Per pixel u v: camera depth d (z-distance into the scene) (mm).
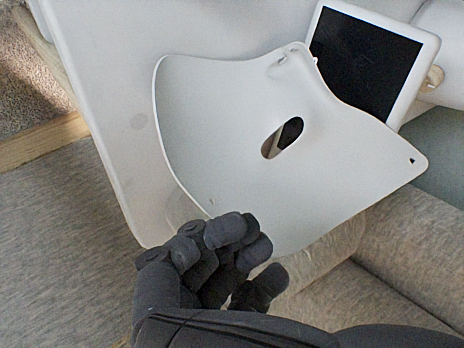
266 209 285
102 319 435
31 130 841
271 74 303
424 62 268
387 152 297
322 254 513
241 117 299
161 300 111
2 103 793
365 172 305
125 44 243
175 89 266
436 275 519
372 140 300
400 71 277
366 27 282
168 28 252
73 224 527
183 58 268
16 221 537
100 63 241
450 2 369
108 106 260
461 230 513
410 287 568
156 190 327
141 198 323
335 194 308
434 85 371
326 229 299
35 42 614
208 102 285
